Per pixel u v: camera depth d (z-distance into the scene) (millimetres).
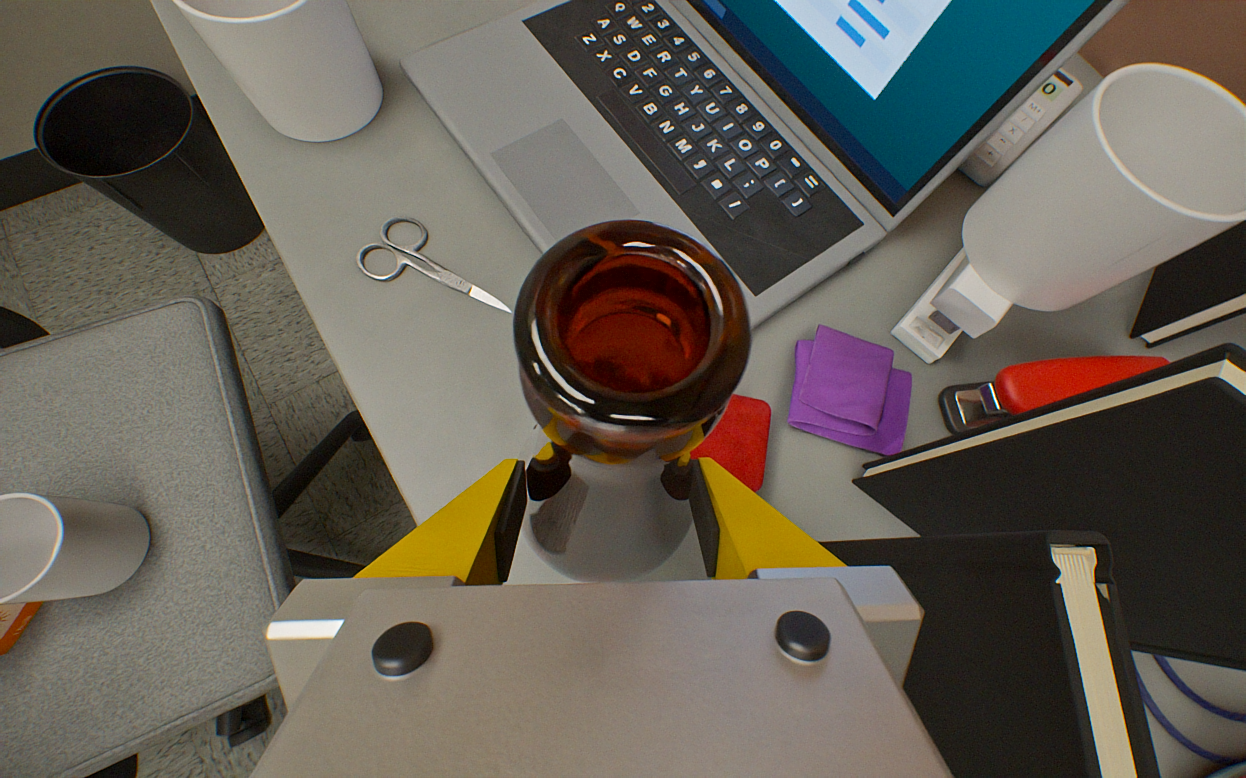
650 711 52
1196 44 434
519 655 58
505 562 118
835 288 391
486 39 412
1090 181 245
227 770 852
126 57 1009
